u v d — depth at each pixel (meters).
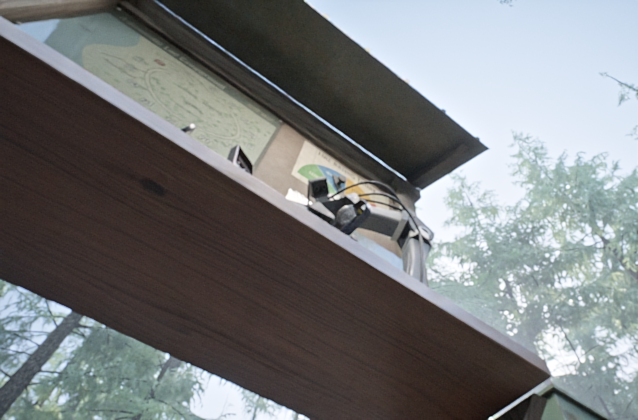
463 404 0.693
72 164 0.483
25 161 0.481
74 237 0.531
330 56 1.637
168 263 0.552
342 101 1.797
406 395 0.681
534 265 22.307
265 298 0.581
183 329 0.609
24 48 0.425
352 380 0.663
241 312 0.593
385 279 0.565
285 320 0.601
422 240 1.036
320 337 0.617
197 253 0.544
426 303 0.586
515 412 0.684
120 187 0.498
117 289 0.573
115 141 0.470
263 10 1.565
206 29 1.712
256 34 1.659
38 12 1.076
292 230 0.527
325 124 1.804
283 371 0.652
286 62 1.723
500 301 21.776
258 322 0.602
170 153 0.477
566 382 16.224
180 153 0.477
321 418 0.709
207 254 0.545
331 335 0.615
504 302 20.319
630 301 17.579
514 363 0.646
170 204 0.509
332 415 0.705
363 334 0.614
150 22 1.438
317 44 1.611
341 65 1.654
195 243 0.536
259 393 0.678
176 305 0.587
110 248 0.540
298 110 1.726
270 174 1.257
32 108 0.451
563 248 22.373
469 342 0.623
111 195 0.503
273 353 0.633
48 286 0.569
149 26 1.435
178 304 0.586
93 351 12.157
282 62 1.729
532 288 21.465
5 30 0.427
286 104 1.713
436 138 1.801
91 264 0.552
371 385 0.669
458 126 1.716
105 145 0.472
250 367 0.648
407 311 0.593
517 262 23.356
